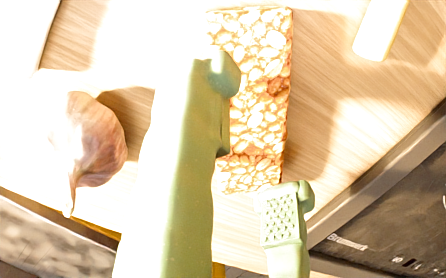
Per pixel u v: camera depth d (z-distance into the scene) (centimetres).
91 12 12.4
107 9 12.4
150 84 14.9
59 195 19.8
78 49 13.4
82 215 21.3
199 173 7.2
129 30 13.1
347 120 17.0
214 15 11.6
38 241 27.9
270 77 13.5
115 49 13.6
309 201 14.7
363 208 20.6
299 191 14.9
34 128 12.2
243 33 12.1
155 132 7.9
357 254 26.8
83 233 27.8
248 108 14.4
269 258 13.1
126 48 13.6
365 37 12.5
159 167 7.0
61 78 14.3
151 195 6.3
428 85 15.7
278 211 14.5
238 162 16.6
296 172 19.5
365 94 15.9
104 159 13.6
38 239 27.7
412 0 12.6
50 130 12.1
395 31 11.9
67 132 12.3
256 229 23.3
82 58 13.7
